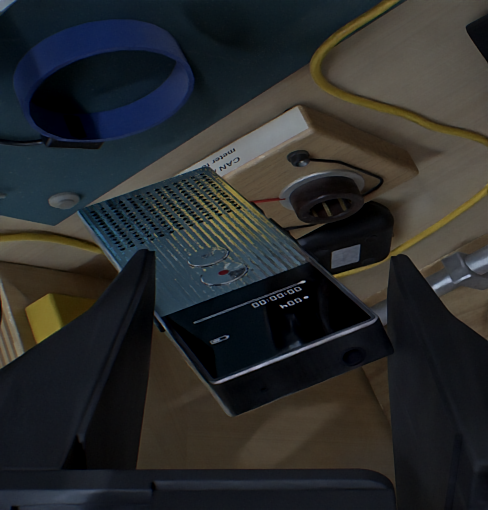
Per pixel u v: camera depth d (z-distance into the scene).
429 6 0.567
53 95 0.539
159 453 0.647
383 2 0.546
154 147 0.600
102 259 0.691
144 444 0.643
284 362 0.220
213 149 0.622
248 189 0.625
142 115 0.556
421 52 0.599
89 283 0.697
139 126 0.554
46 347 0.195
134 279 0.220
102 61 0.528
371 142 0.639
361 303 0.230
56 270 0.685
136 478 0.163
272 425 0.731
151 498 0.162
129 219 0.280
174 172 0.631
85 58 0.522
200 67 0.553
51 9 0.488
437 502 0.193
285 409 0.751
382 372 0.830
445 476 0.187
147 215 0.280
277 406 0.747
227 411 0.221
